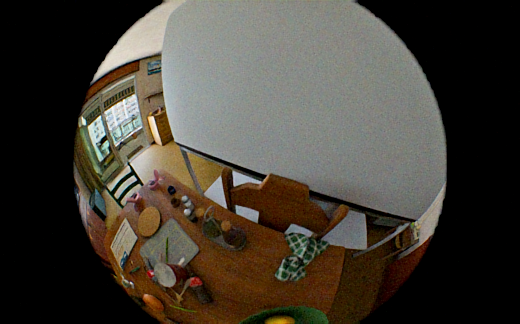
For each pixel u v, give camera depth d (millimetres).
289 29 149
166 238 320
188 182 1504
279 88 269
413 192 168
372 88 152
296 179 426
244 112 354
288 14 112
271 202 375
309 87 236
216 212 477
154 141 2329
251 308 169
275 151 394
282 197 344
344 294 385
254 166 477
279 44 189
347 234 800
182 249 311
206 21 157
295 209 351
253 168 486
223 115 392
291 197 331
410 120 108
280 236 412
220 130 440
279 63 225
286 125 325
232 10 122
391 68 74
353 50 117
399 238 493
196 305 133
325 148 311
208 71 301
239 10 122
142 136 2753
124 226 252
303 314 101
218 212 478
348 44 113
